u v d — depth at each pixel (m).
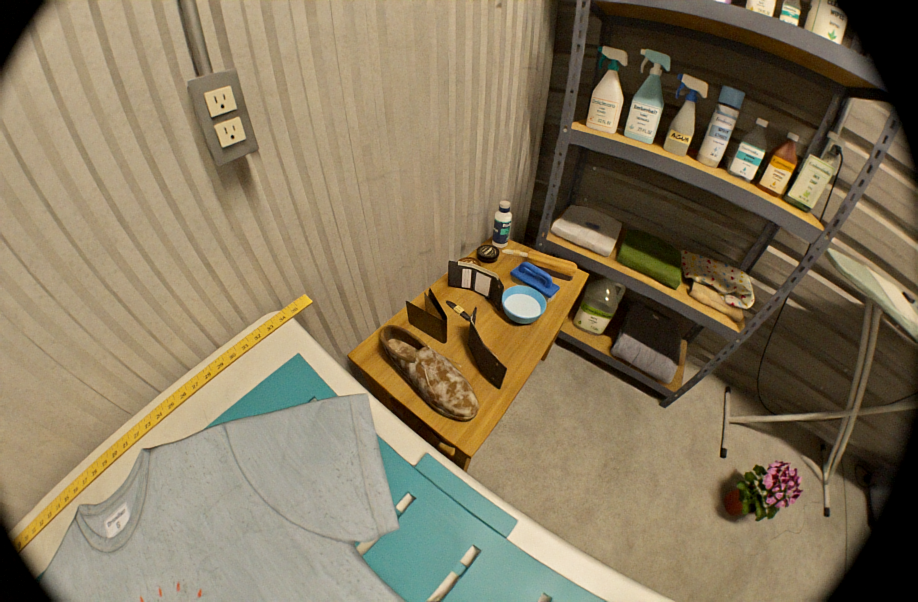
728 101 0.427
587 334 1.146
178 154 0.252
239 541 0.191
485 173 0.872
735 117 0.439
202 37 0.188
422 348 0.565
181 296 0.325
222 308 0.401
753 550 0.482
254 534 0.199
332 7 0.295
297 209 0.439
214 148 0.254
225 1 0.189
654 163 0.590
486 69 0.609
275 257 0.443
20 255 0.128
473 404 0.513
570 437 0.942
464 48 0.533
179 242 0.305
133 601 0.112
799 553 0.388
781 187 0.426
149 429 0.271
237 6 0.203
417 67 0.461
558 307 0.758
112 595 0.107
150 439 0.264
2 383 0.124
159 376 0.328
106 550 0.139
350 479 0.250
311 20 0.284
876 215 0.313
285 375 0.343
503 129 0.813
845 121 0.291
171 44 0.177
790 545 0.428
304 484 0.243
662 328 1.048
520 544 0.212
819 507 0.465
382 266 0.691
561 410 1.025
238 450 0.262
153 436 0.268
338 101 0.386
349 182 0.486
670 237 0.949
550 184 0.836
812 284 0.572
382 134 0.502
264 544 0.193
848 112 0.266
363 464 0.262
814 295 0.577
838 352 0.542
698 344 1.072
